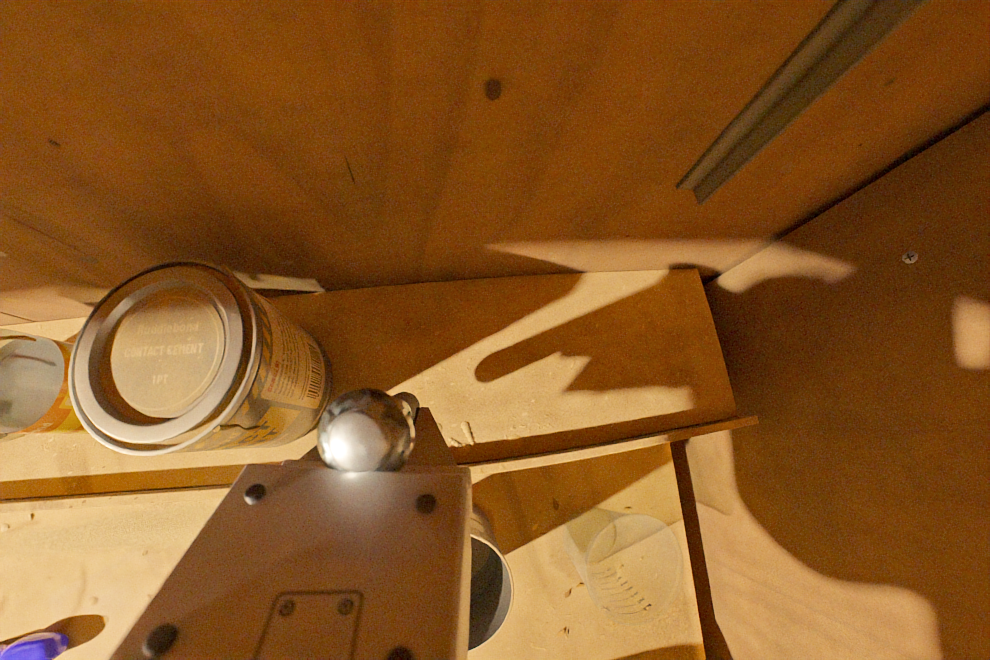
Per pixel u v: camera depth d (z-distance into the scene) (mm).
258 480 98
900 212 149
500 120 117
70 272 160
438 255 210
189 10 69
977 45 91
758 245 240
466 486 101
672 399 239
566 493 309
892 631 158
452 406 223
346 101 101
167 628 60
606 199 171
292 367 161
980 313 123
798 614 216
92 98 82
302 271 204
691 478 339
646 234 211
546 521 300
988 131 113
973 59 96
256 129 104
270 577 73
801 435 216
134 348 123
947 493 137
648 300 259
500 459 217
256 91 92
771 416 240
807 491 212
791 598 222
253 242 166
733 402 244
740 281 261
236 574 73
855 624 178
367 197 149
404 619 67
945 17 82
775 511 238
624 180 157
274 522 86
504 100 109
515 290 249
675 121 122
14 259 141
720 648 294
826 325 194
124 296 125
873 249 163
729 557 286
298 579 73
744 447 268
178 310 129
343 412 105
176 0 66
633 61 97
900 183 147
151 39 72
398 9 77
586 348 243
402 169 135
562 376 236
